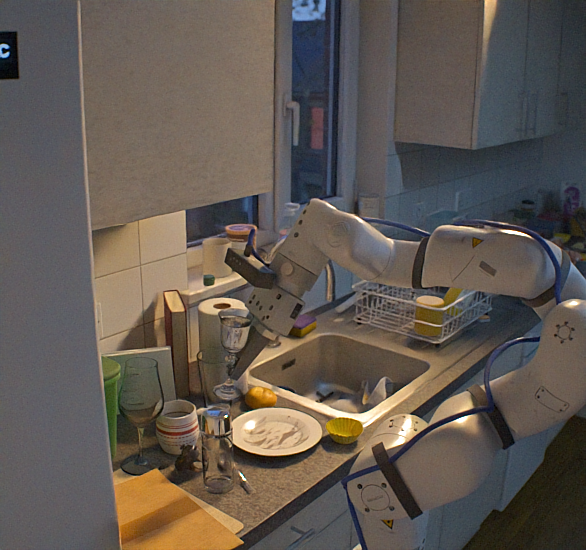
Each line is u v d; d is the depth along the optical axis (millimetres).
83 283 804
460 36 2174
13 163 701
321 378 2044
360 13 2342
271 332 1064
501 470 2371
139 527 1156
